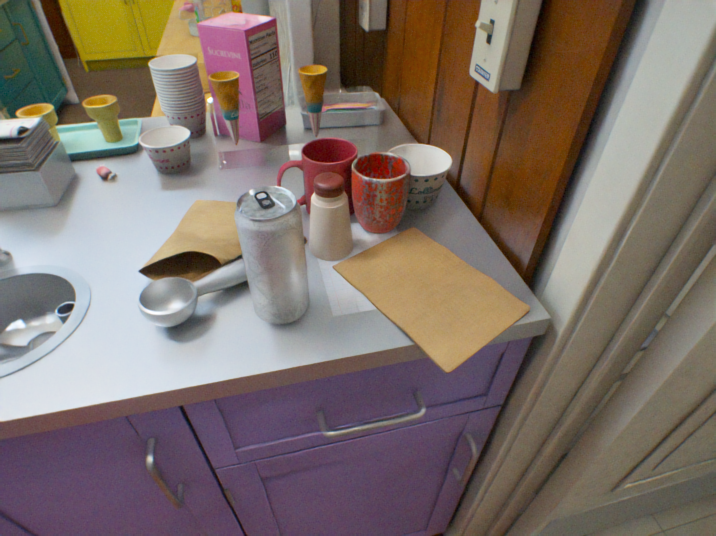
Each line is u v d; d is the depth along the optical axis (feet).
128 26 12.079
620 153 1.308
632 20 1.258
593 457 2.386
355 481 2.432
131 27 12.093
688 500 3.870
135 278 1.836
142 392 1.430
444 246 2.022
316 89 2.371
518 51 1.568
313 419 1.879
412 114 2.900
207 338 1.602
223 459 1.893
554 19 1.467
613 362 1.971
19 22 8.641
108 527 2.104
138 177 2.452
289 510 2.486
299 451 2.013
